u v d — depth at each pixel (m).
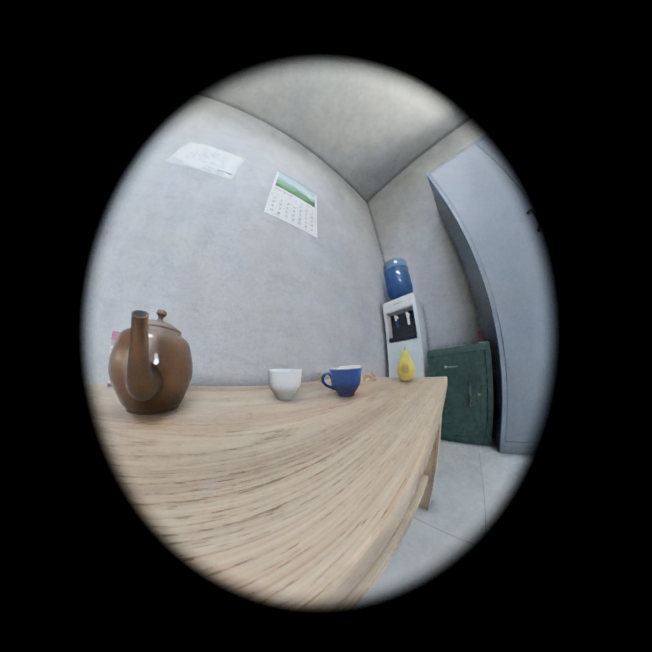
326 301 0.744
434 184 0.565
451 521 0.150
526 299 0.225
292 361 0.565
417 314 0.858
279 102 0.531
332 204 1.012
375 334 1.020
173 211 0.297
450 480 0.287
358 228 1.225
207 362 0.364
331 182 1.125
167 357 0.118
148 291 0.250
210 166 0.388
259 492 0.055
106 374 0.130
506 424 0.255
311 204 0.824
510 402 0.261
